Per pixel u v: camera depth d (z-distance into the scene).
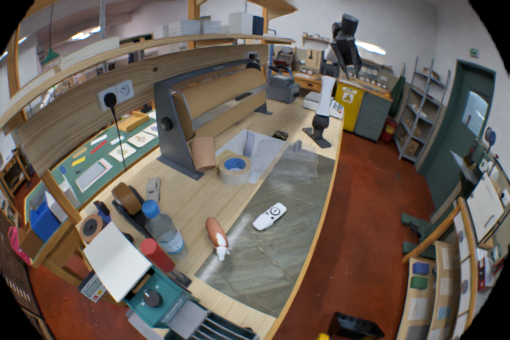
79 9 1.088
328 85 0.733
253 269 0.412
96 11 2.144
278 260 0.433
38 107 1.615
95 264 0.203
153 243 0.191
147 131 0.924
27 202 0.381
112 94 0.400
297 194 0.620
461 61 0.705
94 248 0.227
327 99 0.766
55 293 0.501
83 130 0.391
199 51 0.732
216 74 0.919
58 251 0.371
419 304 0.590
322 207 0.575
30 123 0.184
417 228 1.324
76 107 0.339
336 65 0.691
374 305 0.843
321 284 1.082
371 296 0.916
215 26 0.481
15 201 0.944
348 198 1.766
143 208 0.297
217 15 3.133
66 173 0.621
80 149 0.801
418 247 0.935
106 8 2.351
